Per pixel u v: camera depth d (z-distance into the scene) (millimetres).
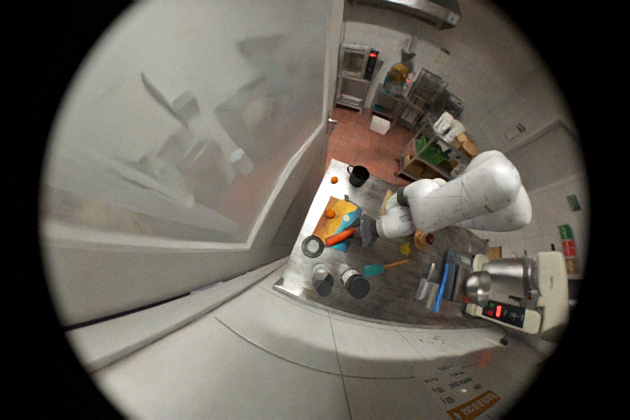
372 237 337
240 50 69
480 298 219
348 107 2206
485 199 70
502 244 554
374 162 1670
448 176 1007
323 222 503
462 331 209
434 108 1277
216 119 110
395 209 267
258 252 411
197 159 113
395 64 992
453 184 117
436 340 187
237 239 280
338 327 250
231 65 76
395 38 670
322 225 499
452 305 344
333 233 489
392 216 272
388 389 69
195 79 56
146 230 69
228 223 228
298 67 172
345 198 525
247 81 112
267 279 416
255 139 203
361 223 382
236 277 293
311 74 224
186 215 125
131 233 51
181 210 114
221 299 170
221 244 220
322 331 218
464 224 175
